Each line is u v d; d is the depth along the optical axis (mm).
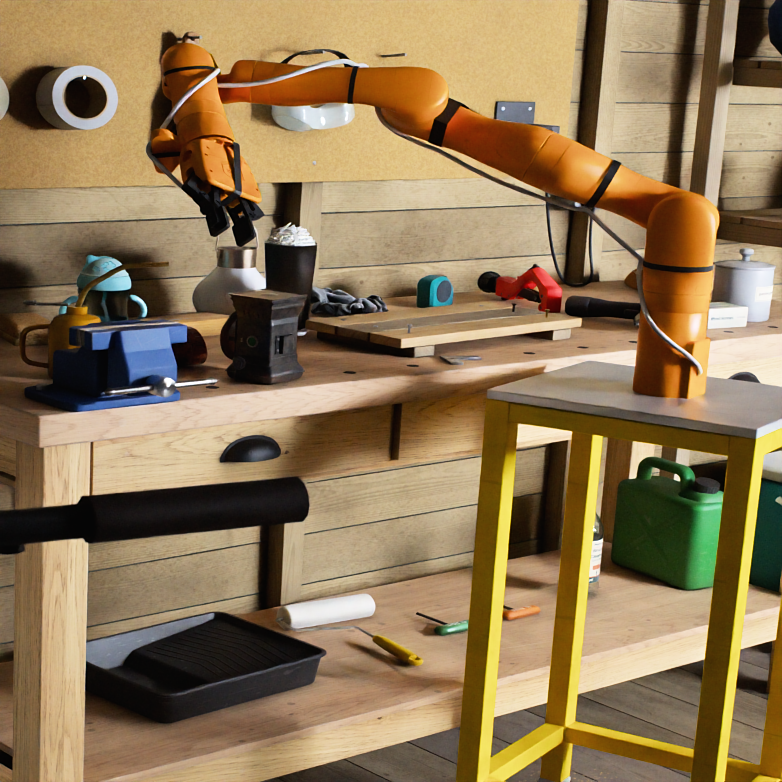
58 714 2535
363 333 2907
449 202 3621
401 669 3144
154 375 2371
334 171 3334
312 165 3299
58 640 2505
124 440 2508
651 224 2572
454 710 3080
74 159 2989
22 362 2701
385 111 2632
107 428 2417
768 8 4086
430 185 3579
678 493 3692
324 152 3310
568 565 2948
